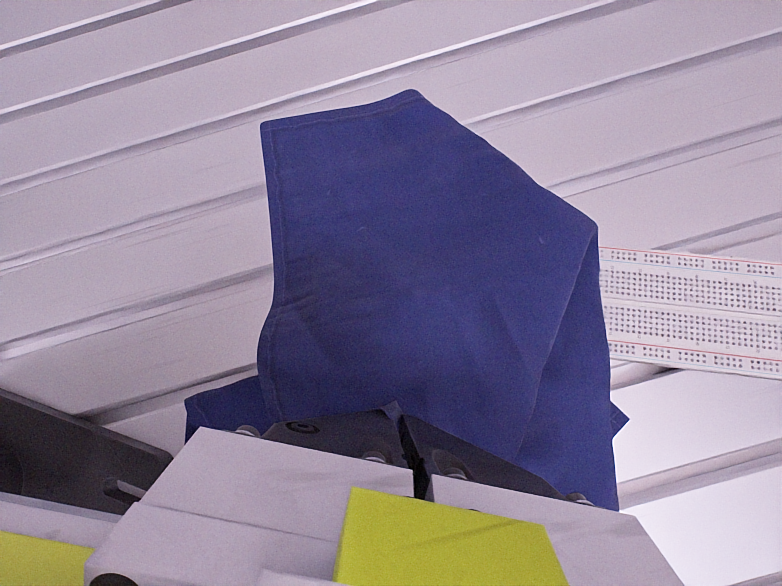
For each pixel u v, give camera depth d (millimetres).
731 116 219
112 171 242
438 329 178
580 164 220
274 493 68
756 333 187
